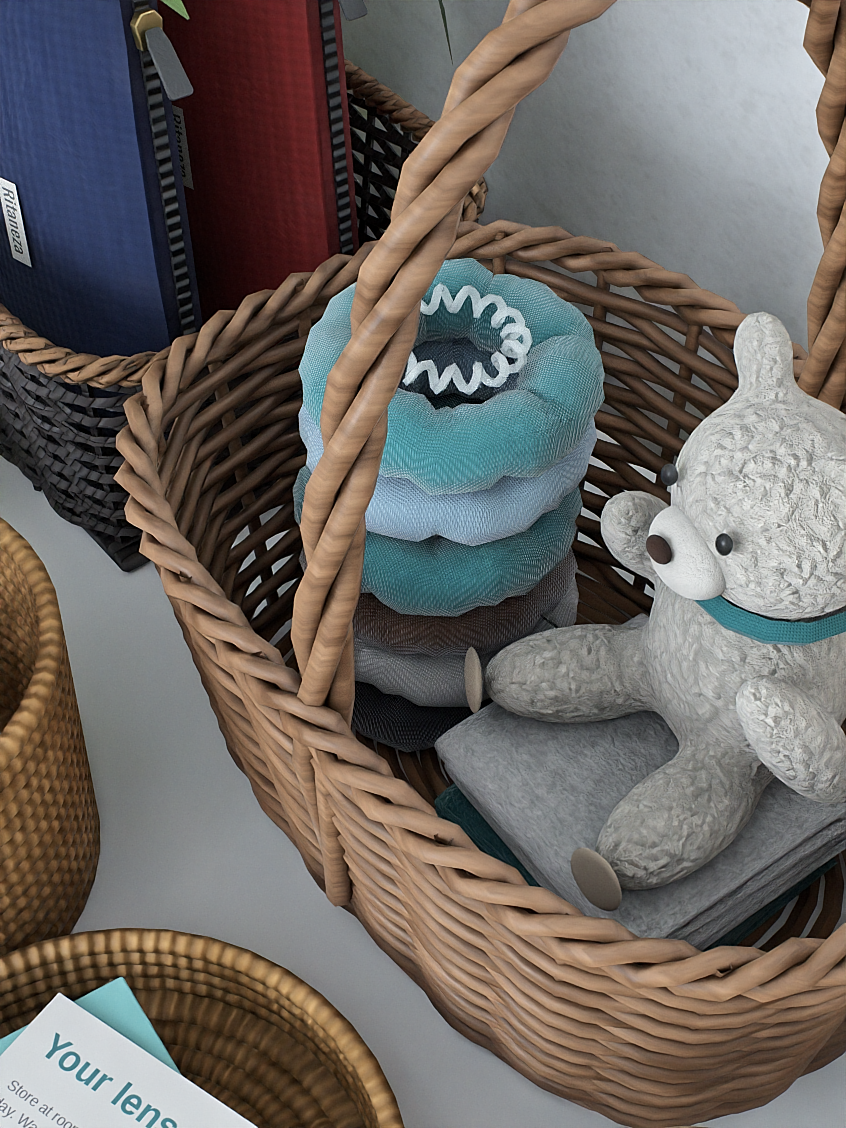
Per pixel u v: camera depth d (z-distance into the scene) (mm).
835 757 501
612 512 536
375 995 576
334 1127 541
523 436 527
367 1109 529
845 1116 551
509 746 575
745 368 499
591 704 563
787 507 473
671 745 575
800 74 701
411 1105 551
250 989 550
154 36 604
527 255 632
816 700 515
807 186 726
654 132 785
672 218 801
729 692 521
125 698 656
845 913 600
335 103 678
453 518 546
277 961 584
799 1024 479
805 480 473
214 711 613
